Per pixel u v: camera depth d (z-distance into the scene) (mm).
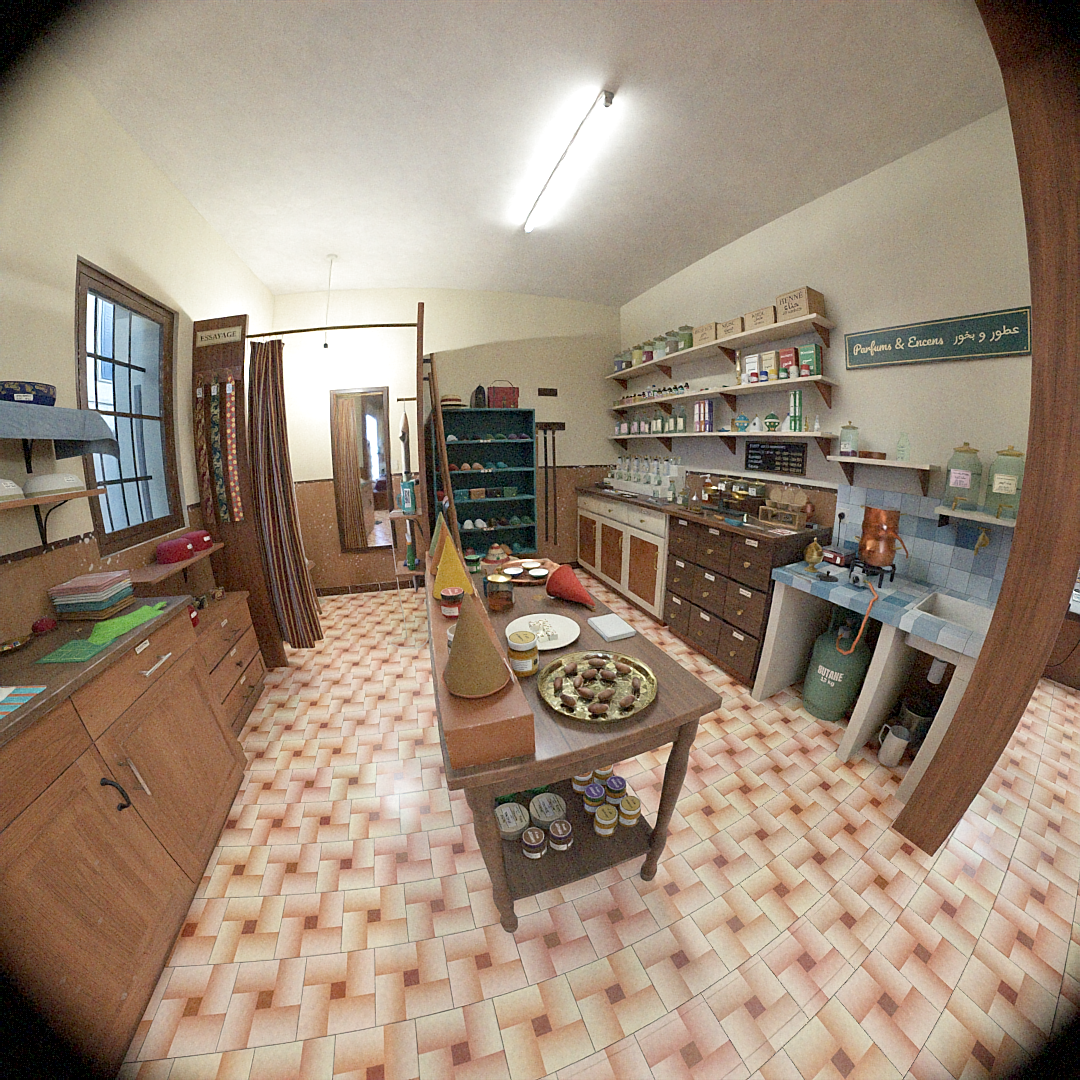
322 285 2482
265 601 1840
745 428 2201
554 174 1478
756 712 1609
